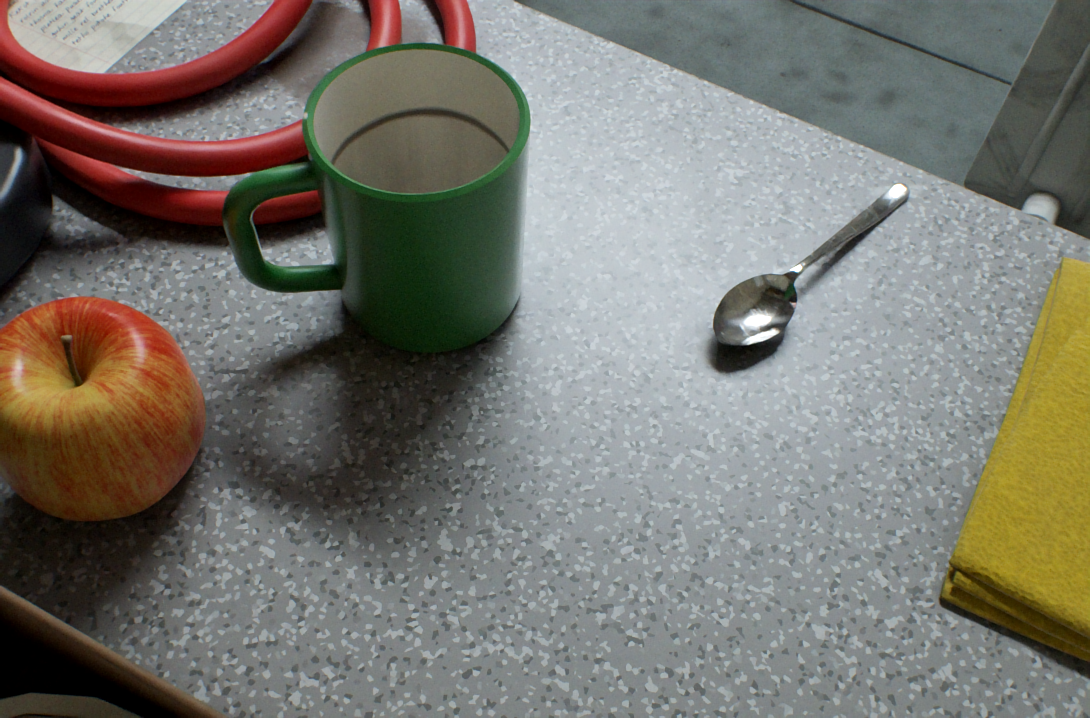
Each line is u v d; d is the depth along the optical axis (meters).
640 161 0.510
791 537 0.403
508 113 0.404
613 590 0.389
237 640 0.373
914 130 1.829
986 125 1.843
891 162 0.516
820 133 0.525
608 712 0.364
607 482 0.413
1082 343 0.446
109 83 0.504
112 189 0.469
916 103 1.867
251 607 0.380
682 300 0.464
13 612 0.313
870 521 0.408
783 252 0.482
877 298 0.469
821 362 0.449
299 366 0.438
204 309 0.452
